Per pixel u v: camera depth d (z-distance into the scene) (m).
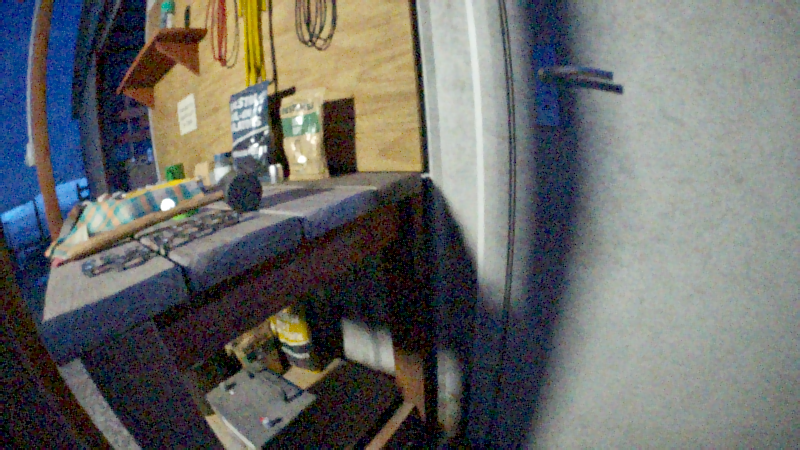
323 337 1.094
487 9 0.454
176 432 0.250
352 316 0.983
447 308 0.776
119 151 6.656
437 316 0.779
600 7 0.360
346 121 0.686
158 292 0.237
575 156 0.490
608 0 0.346
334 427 0.758
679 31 0.297
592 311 0.561
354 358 1.063
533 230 0.580
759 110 0.251
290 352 0.948
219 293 0.326
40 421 0.094
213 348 0.322
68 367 1.108
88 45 2.933
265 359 0.900
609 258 0.512
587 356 0.595
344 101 0.669
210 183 0.881
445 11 0.520
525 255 0.606
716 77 0.288
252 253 0.328
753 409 0.353
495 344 0.699
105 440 0.183
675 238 0.427
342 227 0.500
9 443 0.061
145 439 0.216
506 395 0.749
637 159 0.429
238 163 0.759
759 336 0.340
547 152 0.515
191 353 0.296
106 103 2.840
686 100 0.340
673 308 0.459
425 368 0.799
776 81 0.202
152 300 0.231
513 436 0.786
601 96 0.427
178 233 0.336
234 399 0.606
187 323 0.292
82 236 0.344
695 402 0.459
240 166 0.755
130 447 0.767
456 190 0.657
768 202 0.288
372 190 0.506
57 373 0.150
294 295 0.429
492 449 0.851
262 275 0.378
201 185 0.657
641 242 0.468
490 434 0.831
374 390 0.888
